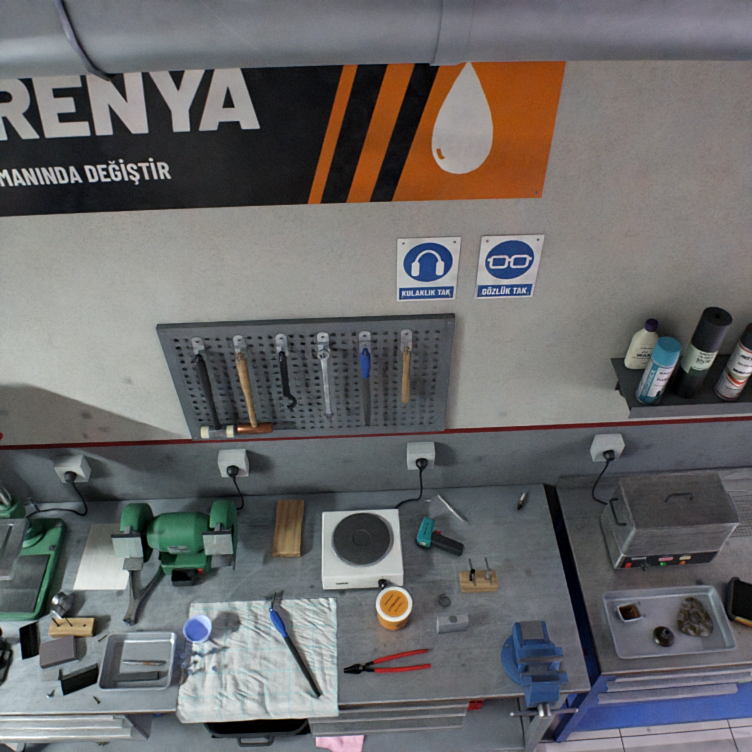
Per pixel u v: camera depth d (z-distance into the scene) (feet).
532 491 7.864
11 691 6.356
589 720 8.400
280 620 6.773
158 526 6.856
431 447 7.228
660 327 6.196
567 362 6.480
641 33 2.326
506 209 5.203
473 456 7.510
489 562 7.271
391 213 5.184
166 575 7.178
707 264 5.679
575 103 4.601
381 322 5.907
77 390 6.448
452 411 6.929
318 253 5.424
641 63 4.412
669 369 5.729
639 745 8.693
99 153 4.690
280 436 6.990
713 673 6.820
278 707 6.296
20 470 7.332
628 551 6.944
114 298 5.655
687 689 7.337
